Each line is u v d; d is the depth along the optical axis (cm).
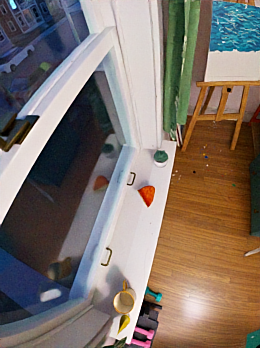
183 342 92.4
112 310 59.9
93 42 37.8
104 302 62.0
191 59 57.5
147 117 73.1
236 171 149.1
